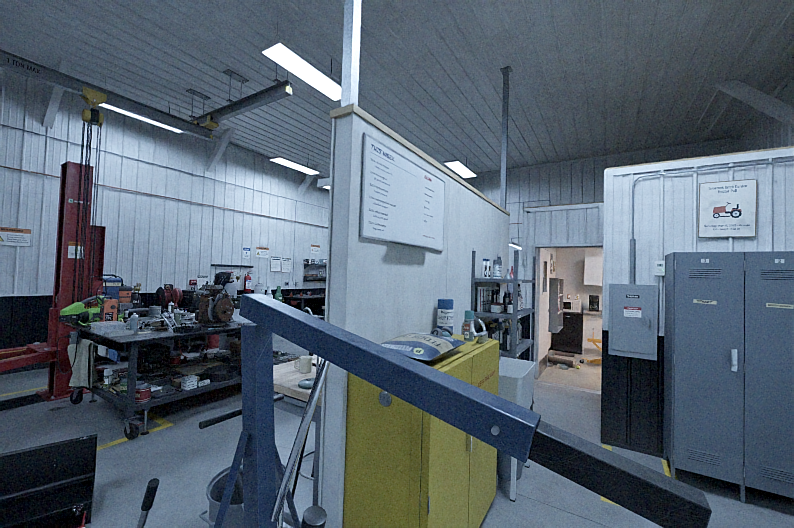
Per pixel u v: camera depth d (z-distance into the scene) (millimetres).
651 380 3052
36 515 1888
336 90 4343
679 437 2577
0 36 4127
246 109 4614
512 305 3081
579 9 3434
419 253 2299
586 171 7566
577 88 4853
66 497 2116
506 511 2234
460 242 2939
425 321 2387
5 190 4623
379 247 1894
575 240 4860
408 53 4173
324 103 5484
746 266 2420
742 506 2360
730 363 2443
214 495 1603
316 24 3758
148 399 3144
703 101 5092
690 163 2953
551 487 2507
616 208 3248
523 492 2438
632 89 4834
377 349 915
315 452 1768
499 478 2598
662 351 3014
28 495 2051
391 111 5717
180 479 2462
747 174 2774
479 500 2005
